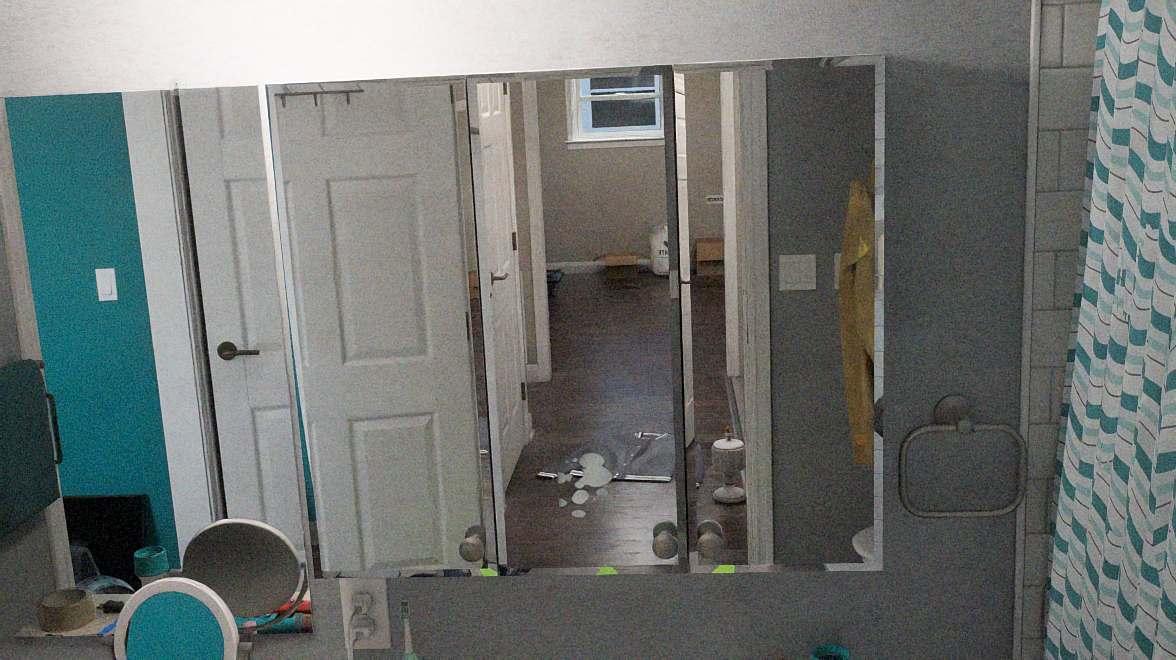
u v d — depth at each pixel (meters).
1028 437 1.596
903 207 1.552
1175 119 1.193
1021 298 1.566
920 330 1.584
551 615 1.708
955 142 1.530
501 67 1.551
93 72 1.591
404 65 1.560
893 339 1.589
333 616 1.733
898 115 1.528
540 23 1.536
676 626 1.698
